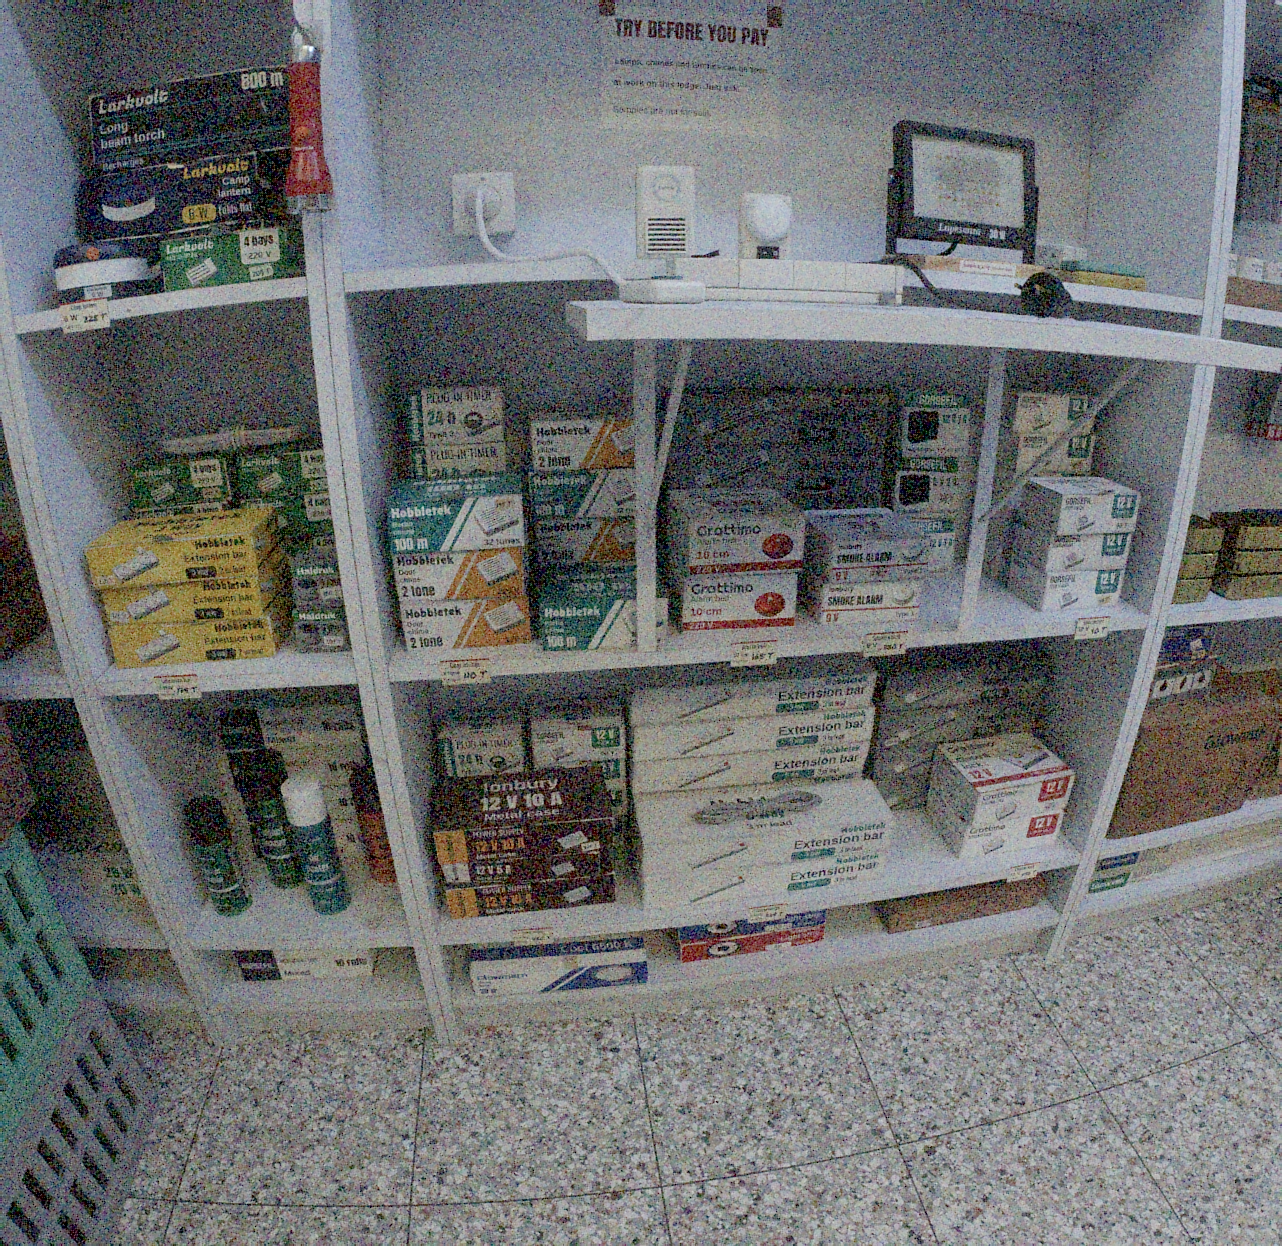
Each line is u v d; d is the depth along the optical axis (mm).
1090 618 897
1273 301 795
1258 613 940
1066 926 1120
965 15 820
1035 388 991
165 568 761
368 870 1063
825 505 979
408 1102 942
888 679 1086
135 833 843
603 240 888
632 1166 866
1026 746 1119
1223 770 1068
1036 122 882
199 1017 1009
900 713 1110
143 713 873
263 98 685
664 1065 1010
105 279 637
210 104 680
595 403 963
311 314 663
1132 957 1128
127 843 847
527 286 898
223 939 921
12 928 675
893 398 958
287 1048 1007
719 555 842
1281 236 973
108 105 665
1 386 636
